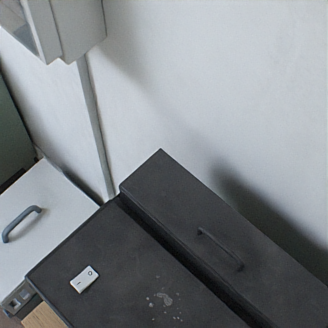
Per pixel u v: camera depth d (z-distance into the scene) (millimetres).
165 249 768
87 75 1055
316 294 683
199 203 754
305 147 654
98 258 747
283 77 592
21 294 1828
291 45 544
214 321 699
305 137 640
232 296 715
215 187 964
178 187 768
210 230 732
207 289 722
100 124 1227
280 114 647
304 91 580
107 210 786
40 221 1664
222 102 735
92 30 820
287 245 898
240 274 699
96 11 796
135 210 793
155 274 734
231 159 836
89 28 811
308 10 491
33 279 732
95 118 1197
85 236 765
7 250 1614
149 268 739
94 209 1684
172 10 669
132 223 774
